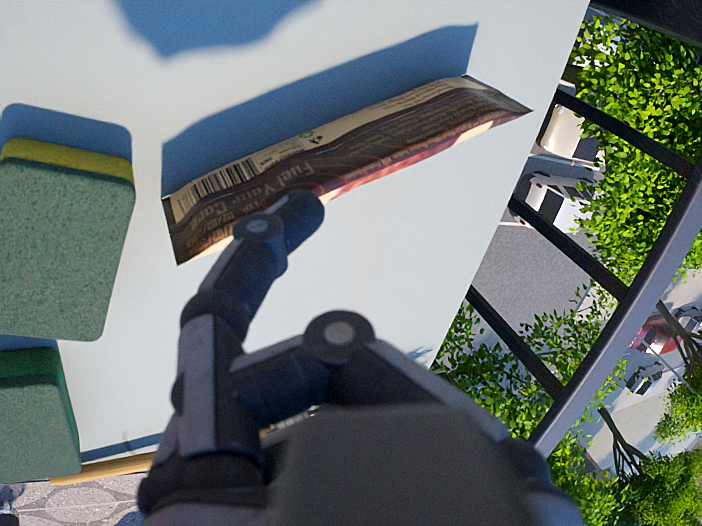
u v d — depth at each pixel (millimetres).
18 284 216
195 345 120
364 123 249
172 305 300
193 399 108
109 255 229
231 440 100
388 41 257
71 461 297
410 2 248
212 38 222
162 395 340
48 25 187
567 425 418
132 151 237
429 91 261
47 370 263
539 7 279
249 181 240
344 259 335
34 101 203
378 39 255
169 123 237
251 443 103
